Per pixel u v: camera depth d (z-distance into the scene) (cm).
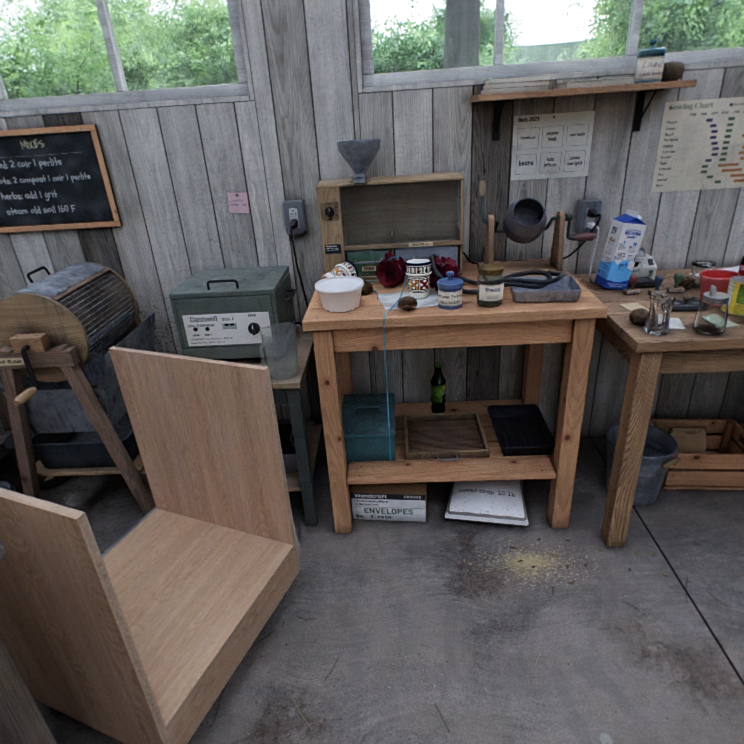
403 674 146.0
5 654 89.5
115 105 188.3
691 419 220.1
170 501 176.8
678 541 183.1
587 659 146.7
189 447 160.9
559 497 186.1
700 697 135.8
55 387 203.2
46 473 193.5
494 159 192.3
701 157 189.8
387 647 153.6
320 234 206.1
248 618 142.5
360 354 228.0
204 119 189.5
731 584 166.0
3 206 204.0
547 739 129.0
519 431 206.5
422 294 168.6
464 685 142.2
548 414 238.2
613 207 198.3
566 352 166.8
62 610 105.7
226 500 165.1
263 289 176.6
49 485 231.2
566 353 166.8
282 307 188.5
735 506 196.8
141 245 210.2
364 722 135.1
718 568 171.8
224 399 146.2
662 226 200.8
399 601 167.7
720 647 148.4
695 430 207.0
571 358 162.7
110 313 187.8
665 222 200.1
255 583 149.6
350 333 163.4
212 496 167.0
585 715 133.5
